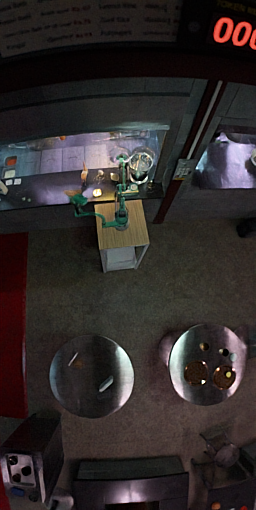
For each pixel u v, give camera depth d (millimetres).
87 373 1685
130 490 1768
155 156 2348
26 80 1003
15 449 1602
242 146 1987
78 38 828
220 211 2791
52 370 1706
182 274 2845
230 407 2321
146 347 2626
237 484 1456
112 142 2438
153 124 1402
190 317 2687
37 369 2628
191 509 1916
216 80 1017
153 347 2620
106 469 2076
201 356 1658
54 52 903
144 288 2829
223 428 2249
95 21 747
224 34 716
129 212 1968
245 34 689
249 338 2494
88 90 1149
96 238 3059
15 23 715
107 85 1121
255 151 1815
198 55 854
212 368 1622
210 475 2063
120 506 1785
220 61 867
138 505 1744
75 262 2984
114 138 2433
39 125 1352
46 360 2655
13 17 684
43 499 1345
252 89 1058
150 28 776
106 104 1224
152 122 1385
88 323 2754
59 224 3015
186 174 1880
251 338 2506
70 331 2739
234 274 2793
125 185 1646
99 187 2105
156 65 949
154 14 706
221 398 1544
